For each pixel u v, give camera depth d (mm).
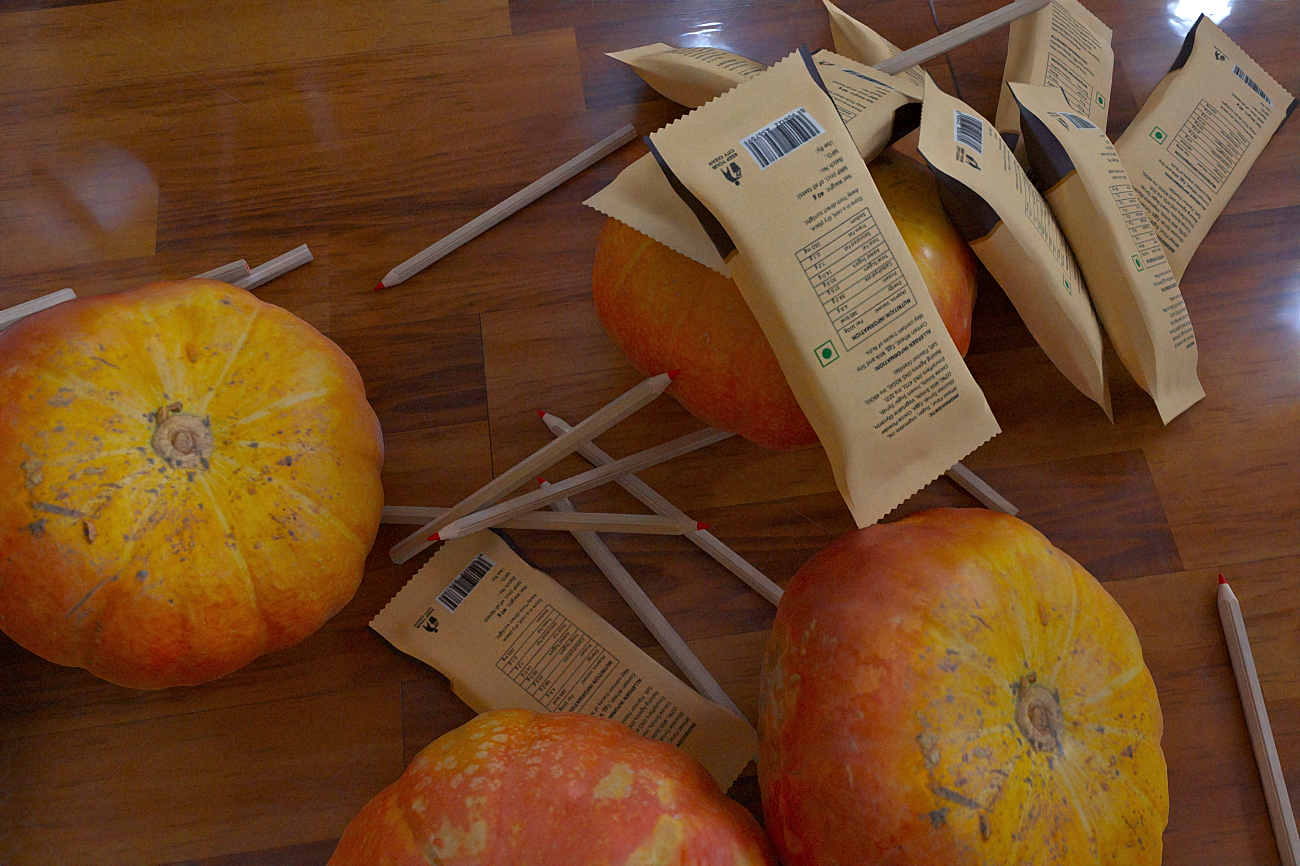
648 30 672
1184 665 510
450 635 500
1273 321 582
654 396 474
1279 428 557
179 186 632
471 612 502
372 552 540
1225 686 506
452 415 569
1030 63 591
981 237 479
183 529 438
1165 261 547
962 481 542
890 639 385
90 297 467
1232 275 594
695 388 469
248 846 486
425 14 681
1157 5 672
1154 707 428
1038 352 577
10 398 430
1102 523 539
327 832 488
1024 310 502
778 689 403
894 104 492
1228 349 576
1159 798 415
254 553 449
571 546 539
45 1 691
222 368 466
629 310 480
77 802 495
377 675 515
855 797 370
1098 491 545
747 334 450
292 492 463
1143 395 566
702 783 403
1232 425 558
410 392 575
